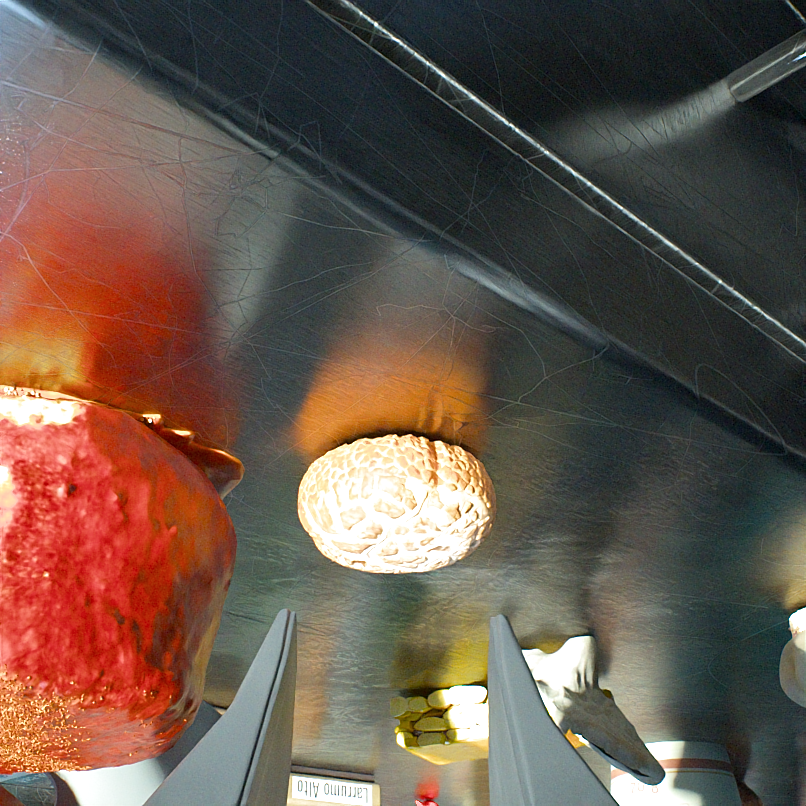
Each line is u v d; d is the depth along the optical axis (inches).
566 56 9.62
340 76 7.02
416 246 7.19
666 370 8.88
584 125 9.39
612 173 9.45
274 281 7.48
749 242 11.22
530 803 6.16
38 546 8.01
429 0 8.21
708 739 20.77
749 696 17.90
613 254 8.92
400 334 8.10
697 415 9.31
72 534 8.18
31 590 7.90
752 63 12.31
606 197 9.27
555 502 10.87
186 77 5.99
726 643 15.24
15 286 7.48
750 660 16.02
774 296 11.19
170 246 7.12
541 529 11.48
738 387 9.75
